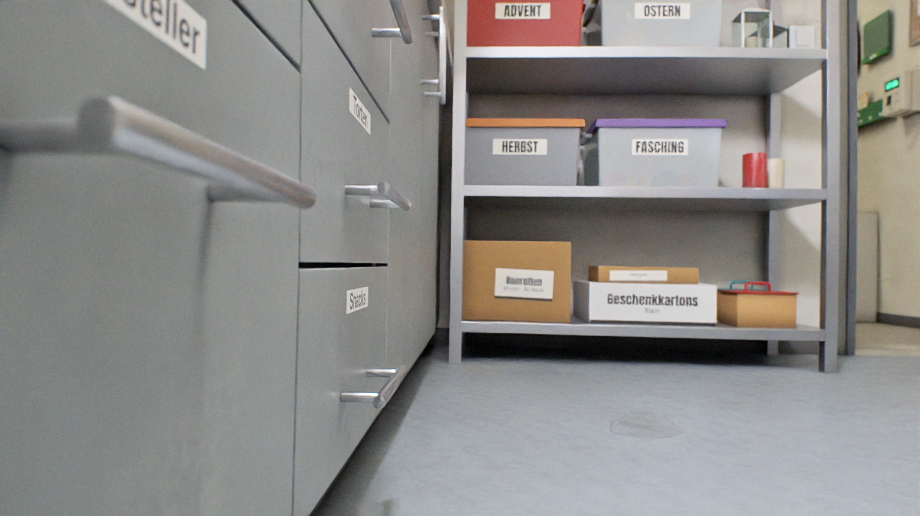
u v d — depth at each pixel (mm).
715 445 1034
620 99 2208
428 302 1530
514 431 1092
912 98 3202
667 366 1850
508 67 1918
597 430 1112
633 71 1943
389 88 845
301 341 448
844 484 848
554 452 976
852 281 2160
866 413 1275
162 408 255
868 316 3569
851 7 2165
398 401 1310
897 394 1475
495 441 1029
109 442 218
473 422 1148
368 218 699
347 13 583
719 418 1222
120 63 221
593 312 1838
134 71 230
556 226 2215
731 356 2091
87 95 203
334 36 537
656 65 1883
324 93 502
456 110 1829
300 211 441
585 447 1007
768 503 778
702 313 1825
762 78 1989
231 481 328
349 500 769
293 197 280
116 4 216
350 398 576
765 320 1832
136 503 236
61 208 191
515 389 1455
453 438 1042
